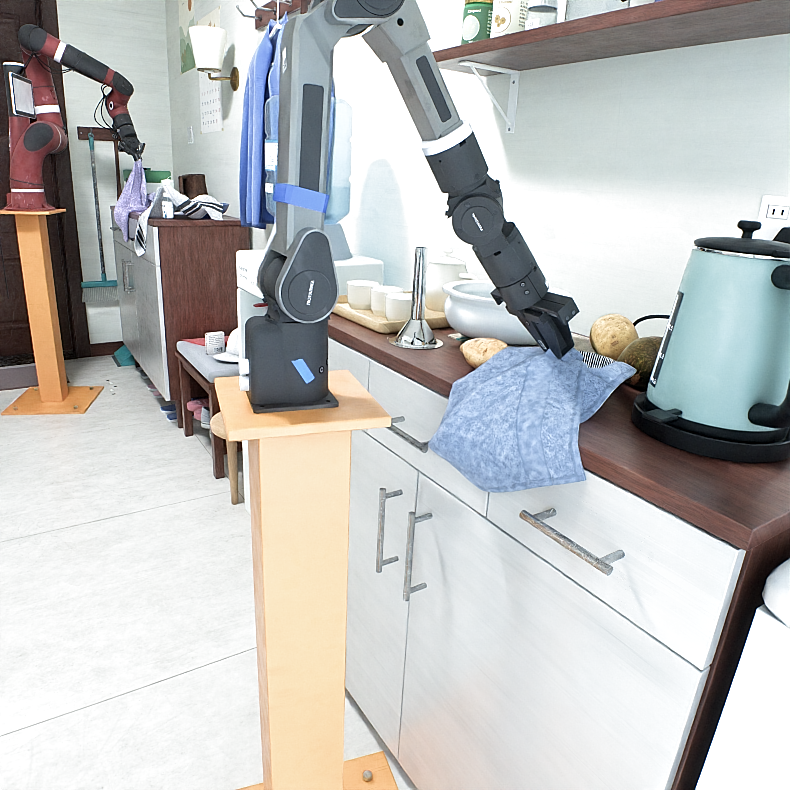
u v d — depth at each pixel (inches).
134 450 98.58
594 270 44.60
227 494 86.70
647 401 27.89
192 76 120.71
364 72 66.95
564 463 26.02
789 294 23.35
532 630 29.86
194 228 97.43
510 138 49.79
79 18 123.58
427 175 59.99
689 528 21.70
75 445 99.15
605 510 24.93
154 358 107.52
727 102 34.60
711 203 36.39
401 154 63.22
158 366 105.36
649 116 38.97
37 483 86.59
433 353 38.30
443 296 48.28
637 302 41.89
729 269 23.79
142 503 83.08
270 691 28.95
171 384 103.31
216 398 86.77
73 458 94.69
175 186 143.11
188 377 101.53
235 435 22.68
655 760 24.33
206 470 93.32
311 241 22.74
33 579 66.30
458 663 35.98
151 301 102.87
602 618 25.84
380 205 68.05
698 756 24.73
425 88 23.61
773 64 32.13
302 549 26.87
